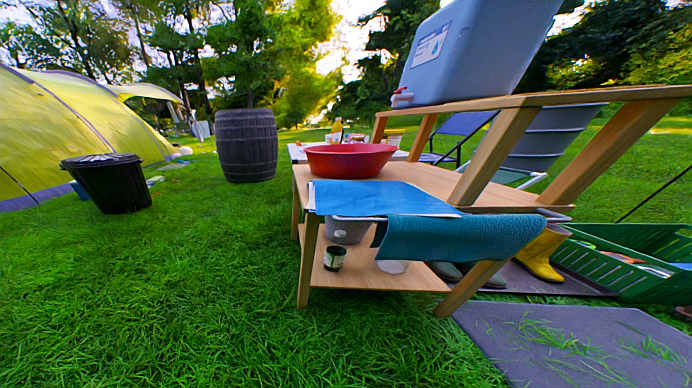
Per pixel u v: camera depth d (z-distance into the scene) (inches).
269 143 82.48
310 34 590.27
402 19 526.29
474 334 25.11
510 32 16.79
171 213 64.94
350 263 31.39
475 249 15.98
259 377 21.10
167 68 580.19
